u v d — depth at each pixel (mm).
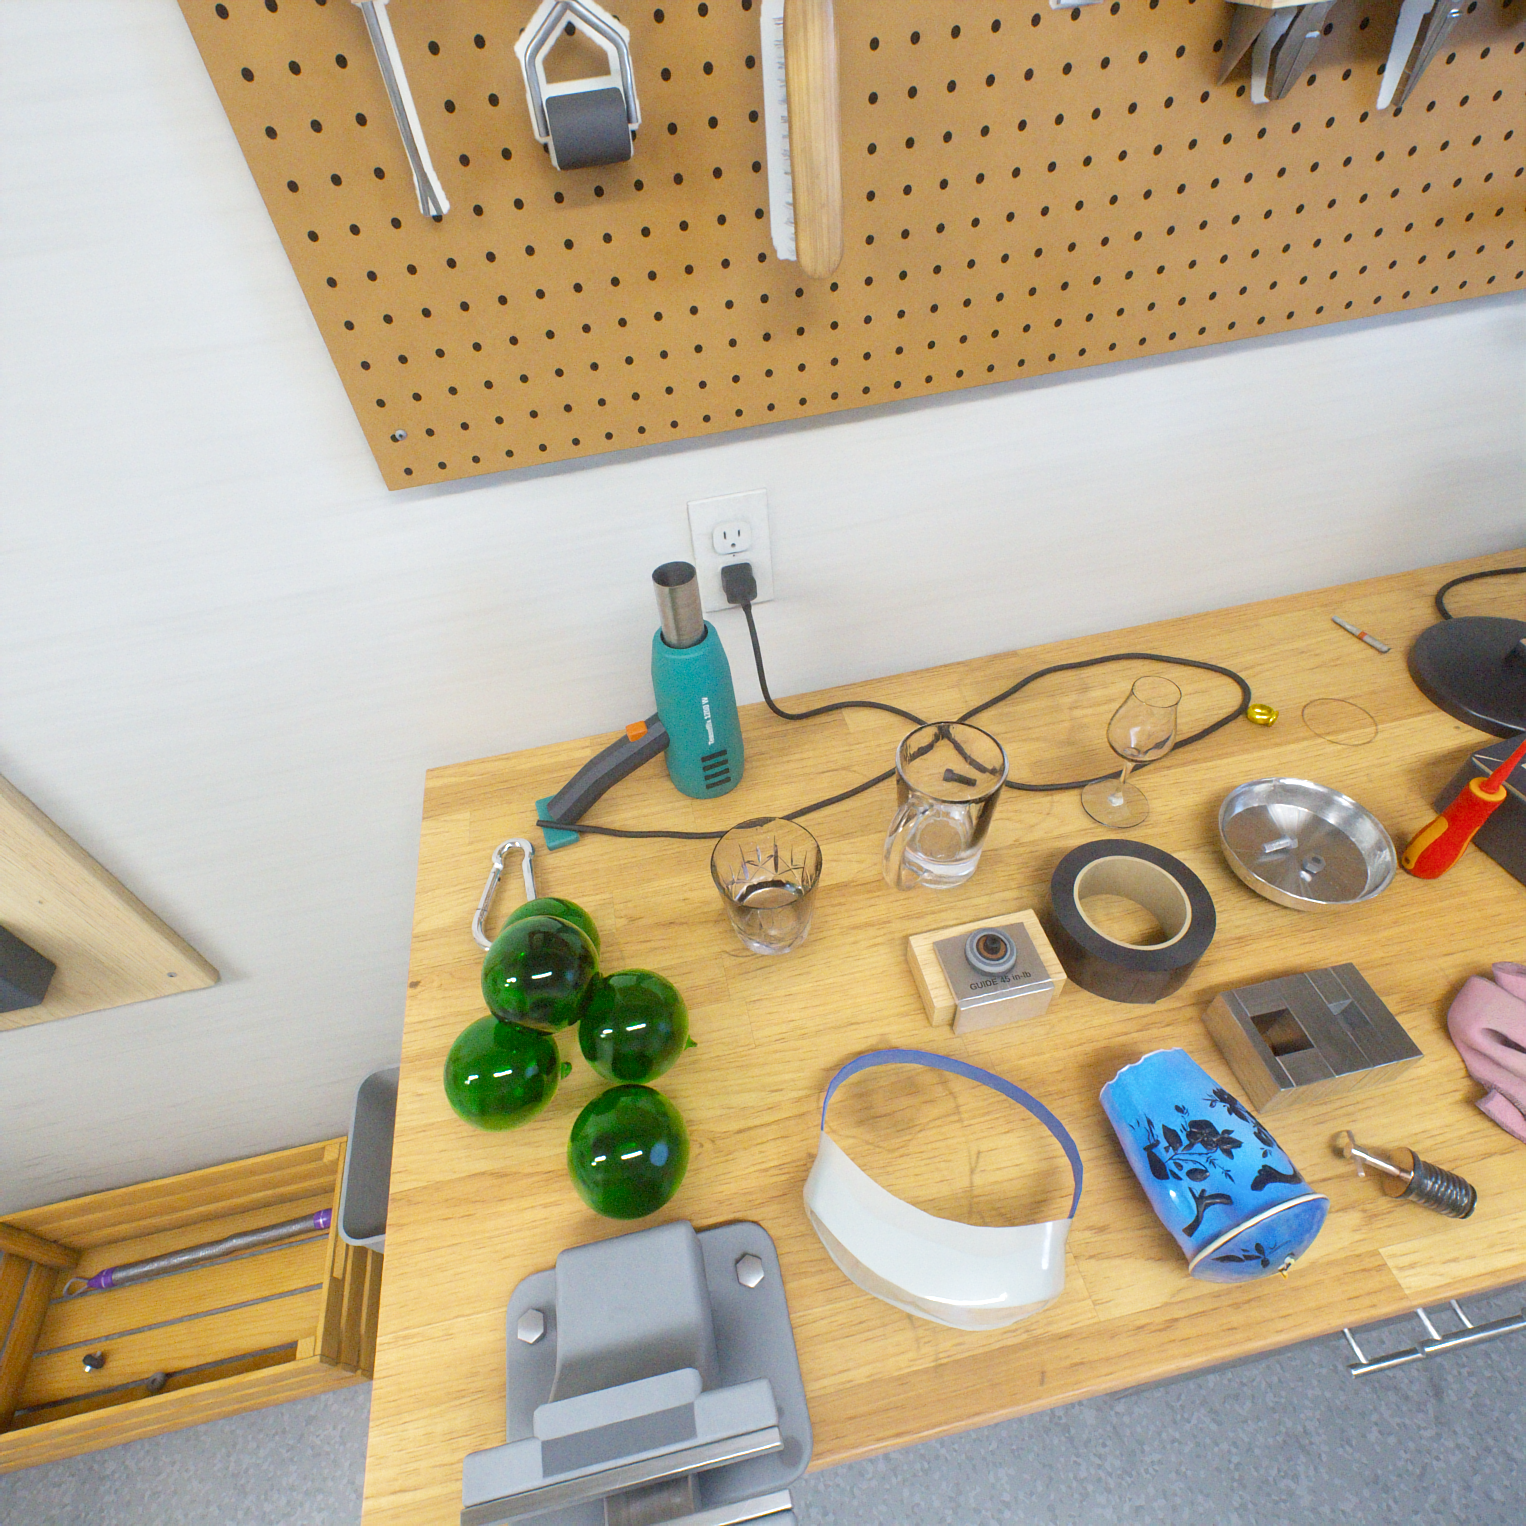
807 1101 590
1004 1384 475
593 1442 373
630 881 729
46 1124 1211
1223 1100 497
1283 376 736
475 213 517
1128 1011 614
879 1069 601
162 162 488
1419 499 871
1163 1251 511
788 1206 546
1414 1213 514
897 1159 559
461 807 804
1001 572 831
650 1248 472
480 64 468
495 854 745
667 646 674
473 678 796
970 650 899
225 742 792
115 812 826
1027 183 566
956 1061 579
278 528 656
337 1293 1194
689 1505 404
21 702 720
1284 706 801
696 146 515
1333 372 743
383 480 645
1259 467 801
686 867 734
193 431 594
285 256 532
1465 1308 1210
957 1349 488
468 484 661
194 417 588
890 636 862
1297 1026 559
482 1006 661
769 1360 480
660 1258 467
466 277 541
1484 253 667
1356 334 720
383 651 755
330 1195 1437
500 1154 584
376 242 518
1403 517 885
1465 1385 1154
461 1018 656
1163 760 769
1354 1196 522
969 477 746
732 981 657
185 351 558
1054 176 566
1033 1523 1098
